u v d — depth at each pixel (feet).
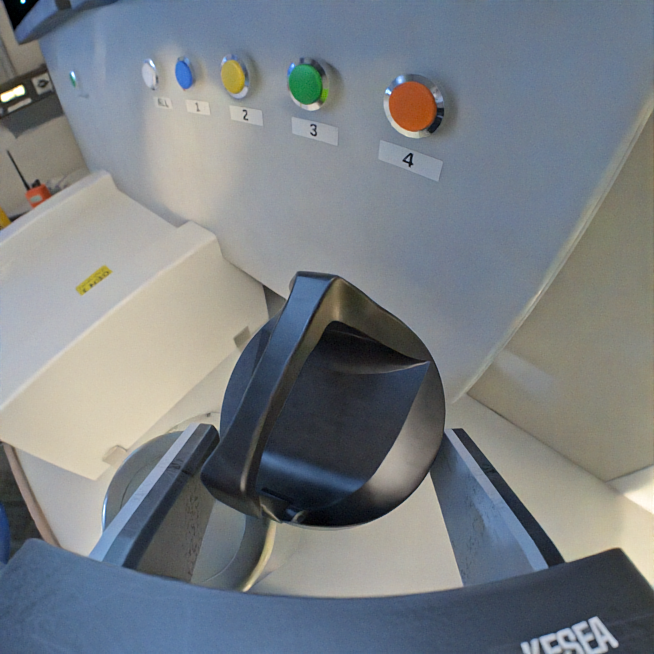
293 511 0.219
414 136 0.412
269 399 0.187
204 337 1.316
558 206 0.354
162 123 0.835
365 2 0.321
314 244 0.766
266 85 0.526
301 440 0.287
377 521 1.087
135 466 0.415
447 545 1.014
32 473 1.091
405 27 0.320
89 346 0.851
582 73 0.233
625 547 0.893
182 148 0.857
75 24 0.746
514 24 0.243
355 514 0.240
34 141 2.480
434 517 1.086
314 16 0.374
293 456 0.280
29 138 2.415
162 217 1.331
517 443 1.255
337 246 0.717
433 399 0.276
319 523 0.227
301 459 0.277
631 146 0.266
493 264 0.485
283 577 0.954
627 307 0.684
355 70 0.409
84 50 0.829
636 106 0.215
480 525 0.201
